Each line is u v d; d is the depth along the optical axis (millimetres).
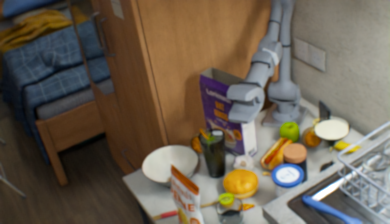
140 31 1547
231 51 1769
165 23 1581
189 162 1629
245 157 1607
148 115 1821
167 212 1502
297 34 1838
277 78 1946
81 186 2845
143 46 1576
